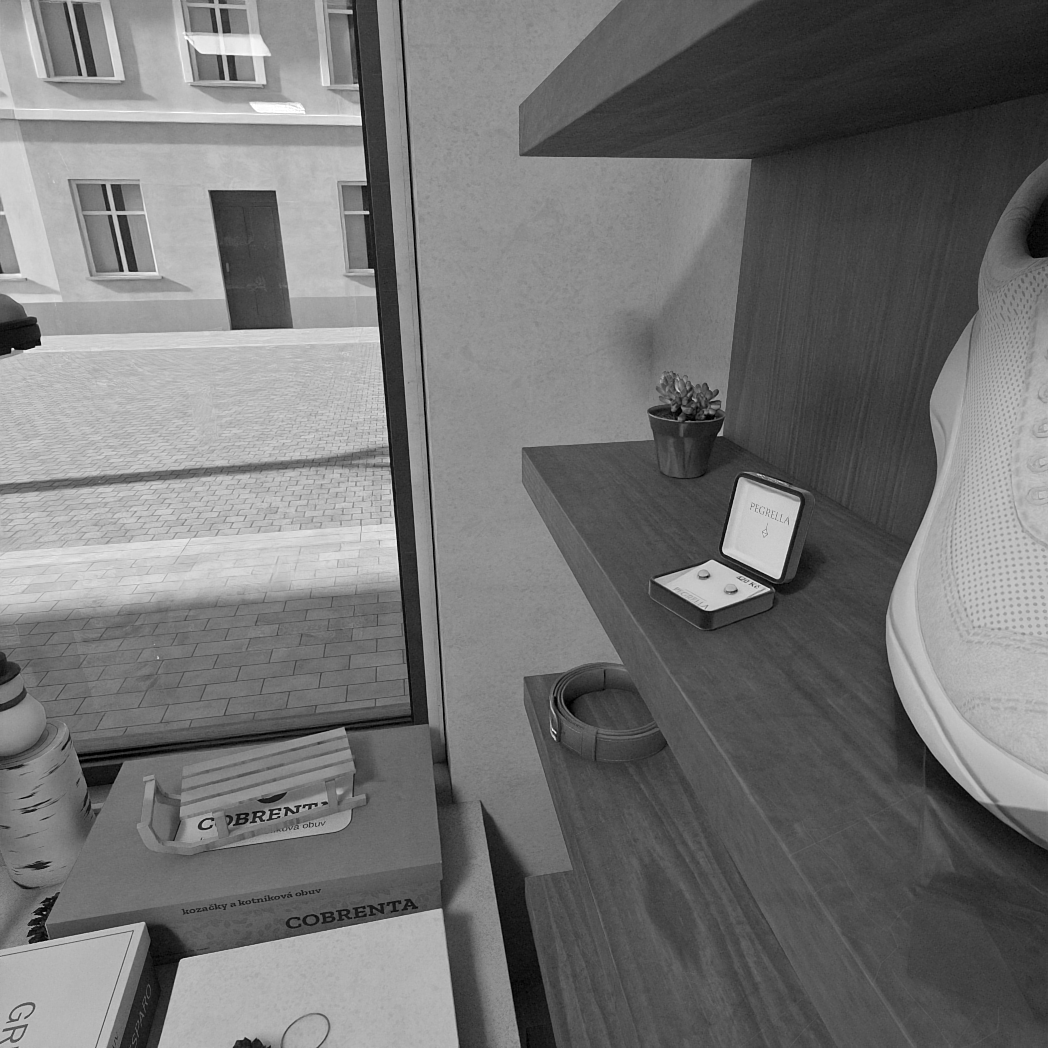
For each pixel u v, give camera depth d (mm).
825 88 350
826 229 556
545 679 828
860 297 522
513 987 1476
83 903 951
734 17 238
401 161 971
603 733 693
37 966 862
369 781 1160
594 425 1050
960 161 423
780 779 277
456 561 1094
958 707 206
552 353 998
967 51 282
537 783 1293
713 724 309
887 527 511
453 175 890
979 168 409
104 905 947
